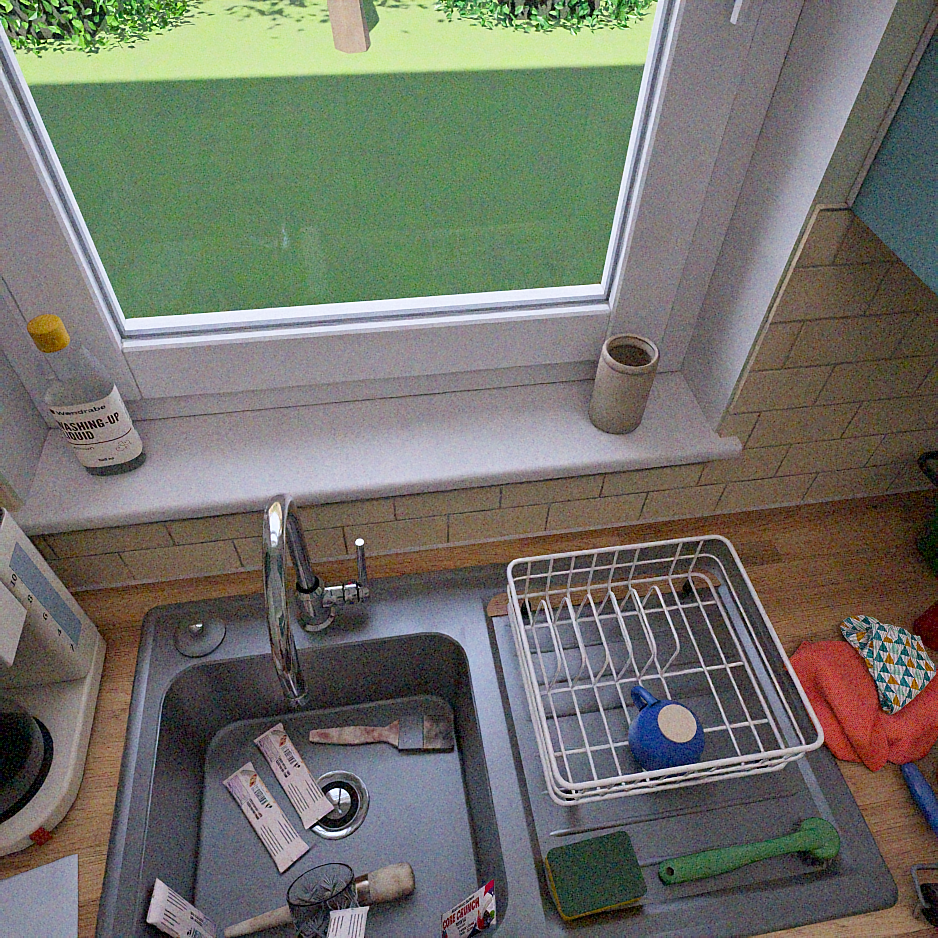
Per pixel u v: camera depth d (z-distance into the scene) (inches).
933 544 41.00
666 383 41.11
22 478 34.03
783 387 36.05
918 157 24.59
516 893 29.99
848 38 25.39
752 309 33.47
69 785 31.13
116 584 39.27
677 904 29.96
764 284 32.27
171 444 36.88
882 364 35.96
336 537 39.45
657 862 31.06
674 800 32.87
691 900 30.10
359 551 34.18
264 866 36.38
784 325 32.76
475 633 37.93
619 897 29.06
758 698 36.24
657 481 40.43
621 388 35.61
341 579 40.01
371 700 42.07
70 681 34.02
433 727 40.88
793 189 29.44
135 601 38.72
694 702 36.01
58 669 32.92
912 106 24.61
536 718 32.44
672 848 31.53
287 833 36.94
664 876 30.32
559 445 37.62
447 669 39.96
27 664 32.16
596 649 37.79
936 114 23.66
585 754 34.14
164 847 32.81
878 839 31.87
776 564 41.52
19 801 30.33
